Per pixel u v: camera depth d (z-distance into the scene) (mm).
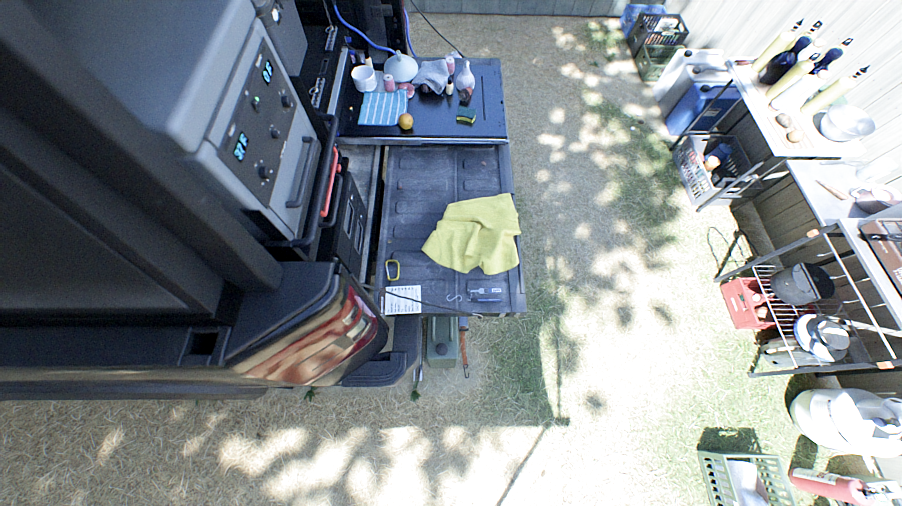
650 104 2955
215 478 1679
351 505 1637
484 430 1794
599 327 2065
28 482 1651
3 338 621
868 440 1538
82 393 985
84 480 1662
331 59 1457
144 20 579
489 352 1983
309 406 1832
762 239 2358
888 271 1368
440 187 1458
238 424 1786
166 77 518
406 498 1663
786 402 1905
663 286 2178
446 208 1402
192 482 1669
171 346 623
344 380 1284
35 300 527
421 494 1672
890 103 1706
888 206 1541
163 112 485
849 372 1802
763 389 1932
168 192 410
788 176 2212
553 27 3424
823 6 2012
